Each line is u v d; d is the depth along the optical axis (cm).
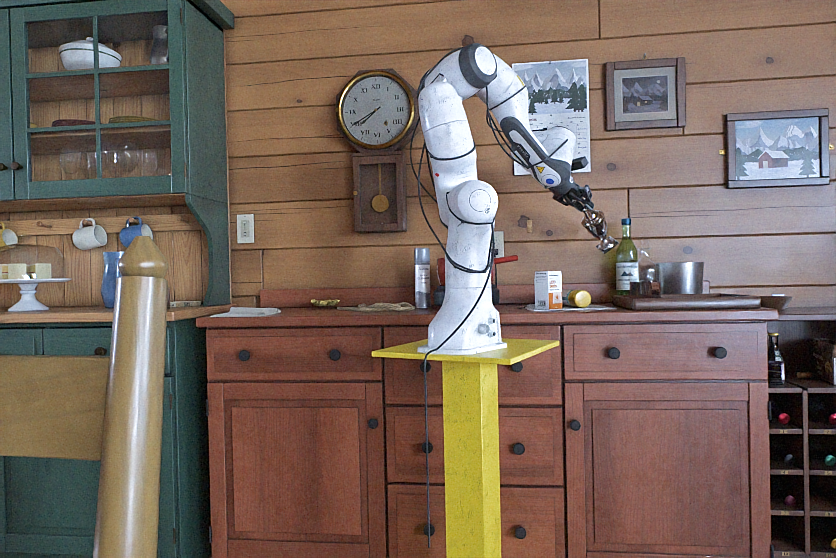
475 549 133.1
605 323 170.4
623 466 168.5
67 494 191.5
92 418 35.7
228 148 231.4
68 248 238.8
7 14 207.2
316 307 226.0
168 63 204.6
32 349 191.8
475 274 132.9
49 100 237.7
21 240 241.3
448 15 220.4
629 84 211.5
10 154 207.7
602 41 213.6
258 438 181.8
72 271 238.7
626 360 167.6
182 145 199.8
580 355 169.1
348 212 225.8
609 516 169.2
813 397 195.7
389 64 223.2
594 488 169.6
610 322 166.9
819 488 193.3
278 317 178.3
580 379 169.5
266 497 181.7
